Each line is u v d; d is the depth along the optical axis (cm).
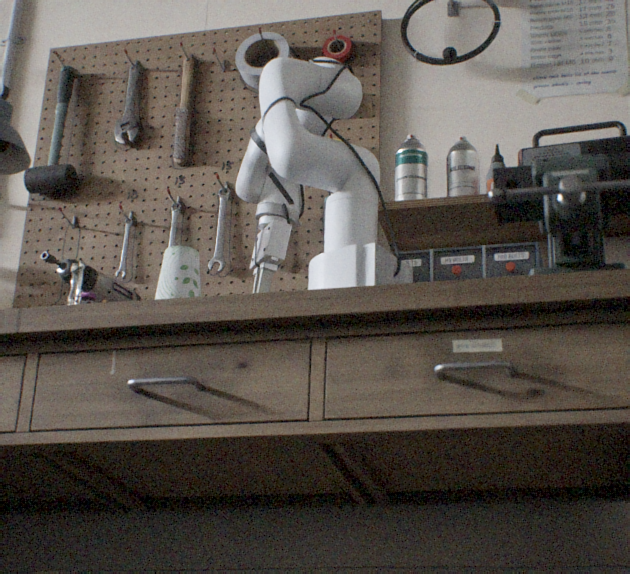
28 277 250.0
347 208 181.5
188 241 244.4
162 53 265.5
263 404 169.4
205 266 241.2
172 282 181.9
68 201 255.4
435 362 166.0
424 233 227.0
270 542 217.9
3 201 262.6
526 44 247.3
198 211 246.8
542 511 208.7
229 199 246.2
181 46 257.0
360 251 174.4
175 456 187.2
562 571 203.7
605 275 161.7
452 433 163.5
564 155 219.9
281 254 210.6
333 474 185.6
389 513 214.9
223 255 239.1
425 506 213.9
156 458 188.6
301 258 236.8
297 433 166.5
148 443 173.0
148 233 247.5
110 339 179.4
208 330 176.1
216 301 174.0
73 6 280.6
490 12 252.7
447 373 164.9
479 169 229.5
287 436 167.4
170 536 222.8
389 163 243.8
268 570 215.7
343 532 215.5
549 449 176.8
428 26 255.0
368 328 170.4
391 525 213.9
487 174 222.4
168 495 211.0
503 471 188.9
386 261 175.2
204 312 173.7
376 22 255.3
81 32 276.8
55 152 256.8
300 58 256.2
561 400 159.7
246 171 213.6
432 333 167.8
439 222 222.5
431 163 241.5
